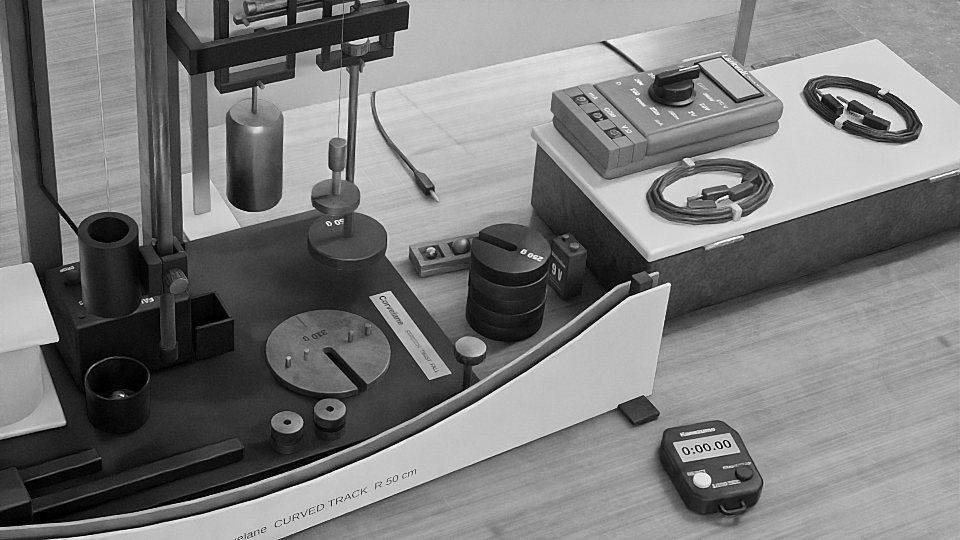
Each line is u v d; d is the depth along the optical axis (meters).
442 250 1.446
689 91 1.439
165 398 1.268
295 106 1.460
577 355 1.270
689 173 1.427
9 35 1.151
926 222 1.503
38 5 1.147
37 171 1.224
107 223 1.163
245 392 1.280
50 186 1.237
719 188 1.404
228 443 1.223
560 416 1.302
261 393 1.280
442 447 1.249
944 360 1.404
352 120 1.292
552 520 1.244
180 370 1.291
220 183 1.514
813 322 1.428
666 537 1.239
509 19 1.509
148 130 1.250
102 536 1.117
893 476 1.301
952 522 1.269
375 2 1.243
